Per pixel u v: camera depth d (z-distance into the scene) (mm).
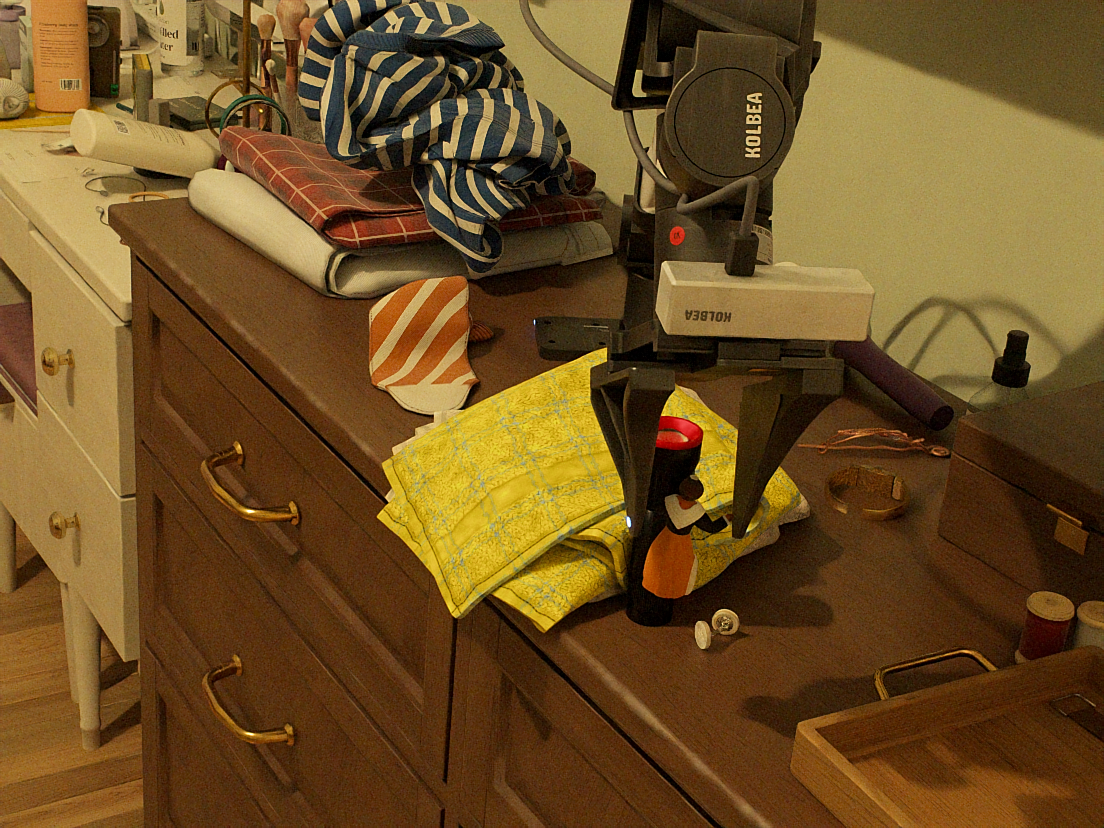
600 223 1682
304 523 1362
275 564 1430
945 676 991
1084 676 976
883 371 1332
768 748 913
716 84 751
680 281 729
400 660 1261
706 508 1040
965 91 1347
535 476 1042
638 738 943
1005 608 1067
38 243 1934
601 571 1020
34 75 2242
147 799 1891
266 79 2102
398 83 1477
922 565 1109
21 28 2339
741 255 736
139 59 2168
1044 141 1286
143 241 1544
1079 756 919
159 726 1806
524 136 1473
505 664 1101
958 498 1126
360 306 1435
